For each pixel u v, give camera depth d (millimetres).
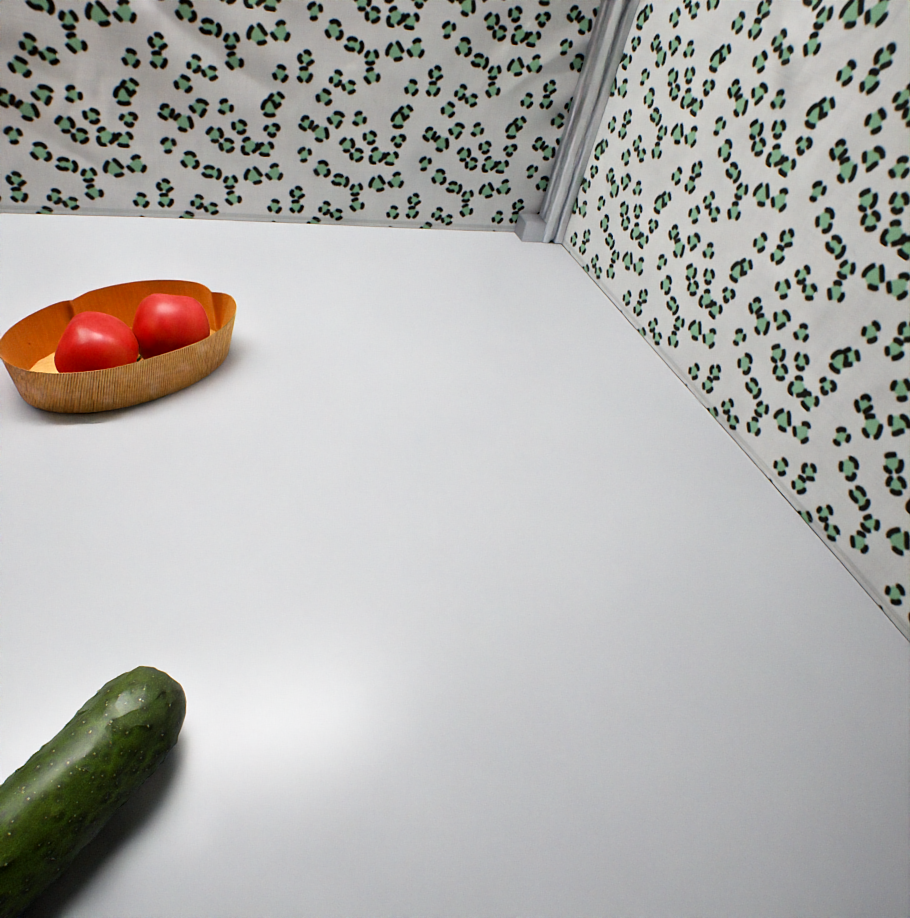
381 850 367
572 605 507
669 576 547
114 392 551
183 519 497
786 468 643
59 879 331
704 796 422
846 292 573
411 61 772
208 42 700
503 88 823
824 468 606
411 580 496
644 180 792
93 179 752
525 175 906
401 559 508
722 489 638
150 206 789
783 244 626
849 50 554
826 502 607
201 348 586
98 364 535
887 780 454
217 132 759
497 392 681
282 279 754
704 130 702
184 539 485
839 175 570
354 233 864
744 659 502
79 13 654
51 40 661
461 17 758
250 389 613
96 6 654
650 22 761
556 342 769
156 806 361
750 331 669
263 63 728
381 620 467
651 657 488
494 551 530
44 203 752
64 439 530
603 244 872
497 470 598
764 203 642
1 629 413
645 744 440
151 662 417
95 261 711
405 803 386
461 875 365
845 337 577
